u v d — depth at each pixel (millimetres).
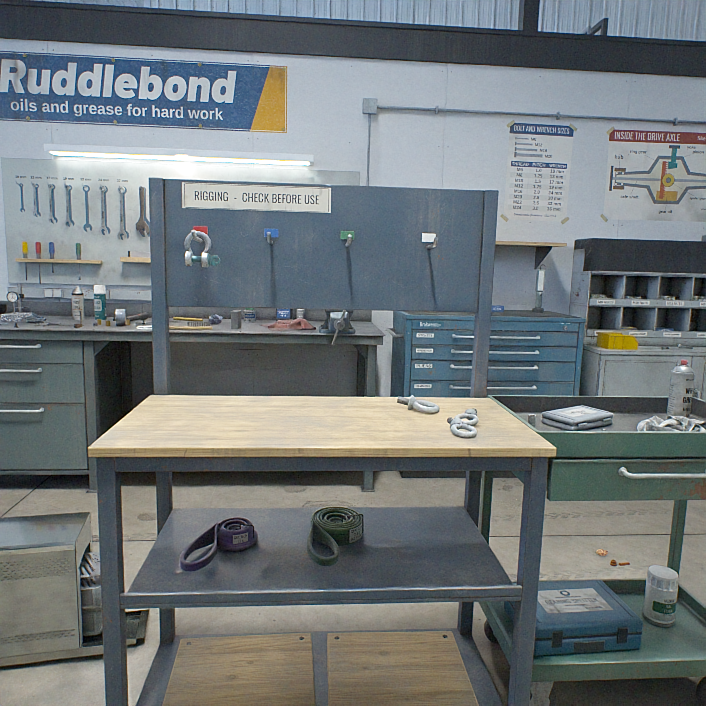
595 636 1721
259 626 2067
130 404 3765
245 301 1710
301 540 1626
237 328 3232
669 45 3782
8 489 3214
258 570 1462
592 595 1856
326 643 1853
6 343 3052
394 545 1611
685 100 3864
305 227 1692
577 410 1830
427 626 2093
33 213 3590
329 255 1709
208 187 1654
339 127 3717
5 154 3586
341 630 2057
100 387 3354
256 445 1273
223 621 2091
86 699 1705
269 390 3932
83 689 1744
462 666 1704
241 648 1757
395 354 3735
